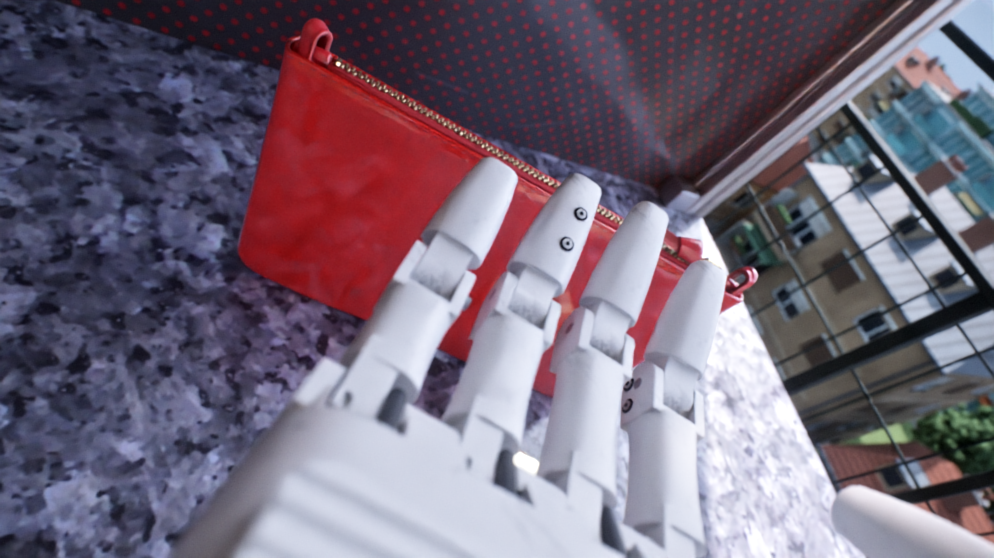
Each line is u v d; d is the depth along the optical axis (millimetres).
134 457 220
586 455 92
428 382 309
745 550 362
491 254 251
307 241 261
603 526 83
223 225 298
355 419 63
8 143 264
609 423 100
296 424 61
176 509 217
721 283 132
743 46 446
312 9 356
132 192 282
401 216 240
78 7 329
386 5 362
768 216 27616
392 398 78
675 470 102
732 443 417
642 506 96
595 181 532
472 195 110
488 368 94
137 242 269
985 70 488
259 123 352
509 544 57
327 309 302
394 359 84
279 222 254
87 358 231
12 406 209
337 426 60
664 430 108
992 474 449
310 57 190
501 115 463
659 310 264
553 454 93
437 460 66
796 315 26931
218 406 246
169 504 217
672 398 117
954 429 34752
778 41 448
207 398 246
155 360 244
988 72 485
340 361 85
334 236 256
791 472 435
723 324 506
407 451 63
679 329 124
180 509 218
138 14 339
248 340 270
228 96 352
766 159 535
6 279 231
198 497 223
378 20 370
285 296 294
